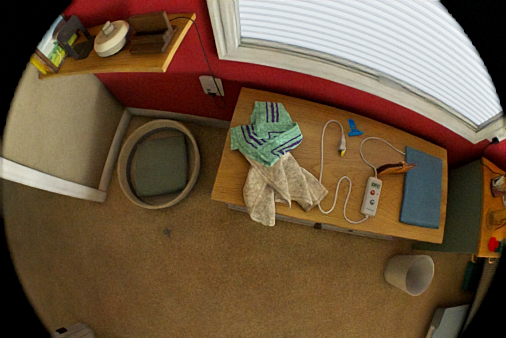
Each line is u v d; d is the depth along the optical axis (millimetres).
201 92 914
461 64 349
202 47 575
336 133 748
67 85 672
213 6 427
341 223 694
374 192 682
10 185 1201
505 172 641
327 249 1122
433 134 713
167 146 1136
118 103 1110
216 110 1065
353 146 740
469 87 399
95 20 458
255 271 1107
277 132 712
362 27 415
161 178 1113
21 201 1173
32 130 541
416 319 1014
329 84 675
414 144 742
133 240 1134
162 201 1165
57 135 703
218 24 495
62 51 433
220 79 792
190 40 589
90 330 986
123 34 418
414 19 315
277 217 1096
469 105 466
